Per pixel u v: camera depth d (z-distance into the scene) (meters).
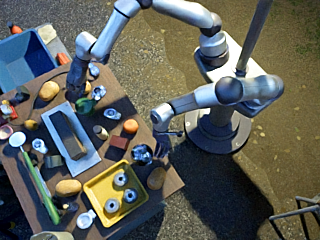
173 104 1.002
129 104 1.315
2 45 1.578
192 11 1.112
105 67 1.379
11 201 1.822
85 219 1.095
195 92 0.879
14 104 1.285
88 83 1.285
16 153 1.205
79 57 1.074
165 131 1.058
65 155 1.205
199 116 1.993
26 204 1.134
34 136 1.236
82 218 1.095
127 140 1.205
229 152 2.022
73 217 1.125
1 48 1.589
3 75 1.567
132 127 1.223
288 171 2.027
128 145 1.240
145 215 1.416
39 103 1.293
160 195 1.174
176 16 1.093
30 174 1.177
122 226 1.123
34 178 1.130
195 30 2.433
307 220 1.910
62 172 1.187
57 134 1.237
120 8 0.961
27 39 1.643
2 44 1.574
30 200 1.140
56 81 1.338
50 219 1.085
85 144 1.227
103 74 1.365
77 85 1.143
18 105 1.284
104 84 1.346
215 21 1.204
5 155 1.200
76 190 1.117
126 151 1.234
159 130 1.029
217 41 1.270
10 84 1.579
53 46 1.774
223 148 2.014
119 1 0.966
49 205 1.091
